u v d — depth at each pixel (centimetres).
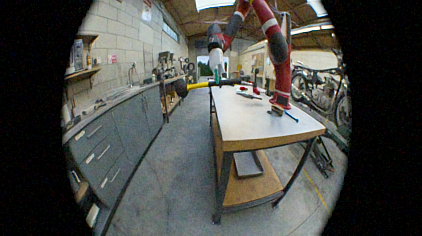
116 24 75.8
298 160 106.7
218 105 53.6
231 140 27.6
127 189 79.1
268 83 599.9
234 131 31.4
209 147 157.5
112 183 55.4
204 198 87.7
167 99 275.6
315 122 33.7
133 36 127.3
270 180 70.9
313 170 79.0
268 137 27.5
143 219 58.6
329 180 47.8
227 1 280.5
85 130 32.2
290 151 128.1
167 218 66.3
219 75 44.5
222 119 39.0
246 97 70.6
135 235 42.7
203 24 469.6
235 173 84.4
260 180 73.6
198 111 289.3
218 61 38.7
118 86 112.6
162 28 244.7
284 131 29.5
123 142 81.8
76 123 24.3
